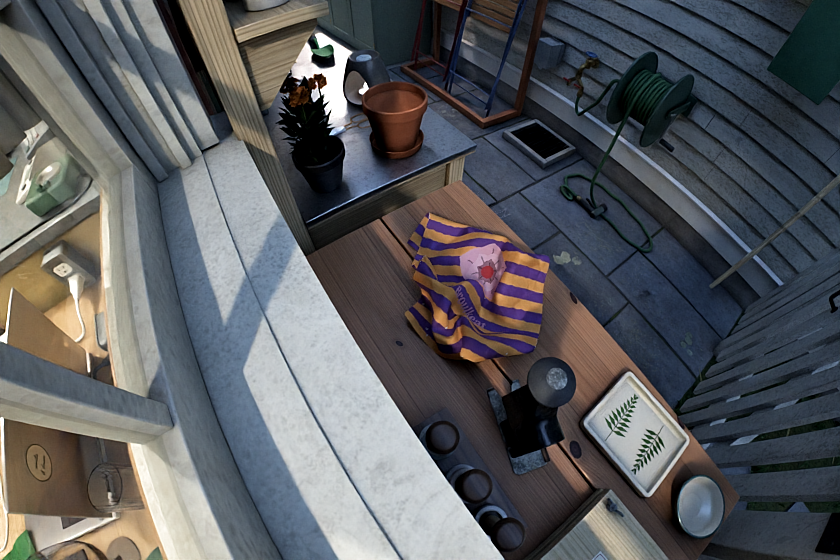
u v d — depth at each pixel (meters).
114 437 0.143
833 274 0.744
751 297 1.284
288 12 0.322
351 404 0.253
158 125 0.321
